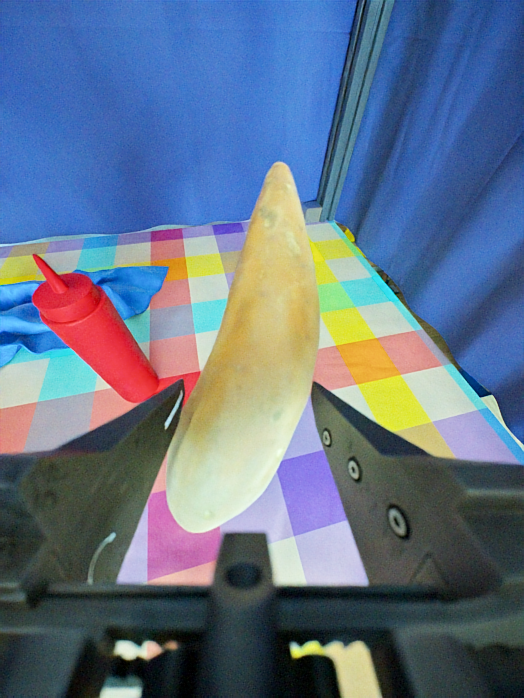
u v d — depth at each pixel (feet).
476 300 1.148
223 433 0.330
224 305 1.462
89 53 1.215
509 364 1.052
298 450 0.992
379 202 1.561
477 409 1.110
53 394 1.111
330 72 1.458
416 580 0.190
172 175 1.698
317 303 0.376
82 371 1.183
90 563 0.214
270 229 0.353
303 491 0.908
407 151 1.309
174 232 1.919
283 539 0.824
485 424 1.070
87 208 1.728
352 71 1.382
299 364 0.338
